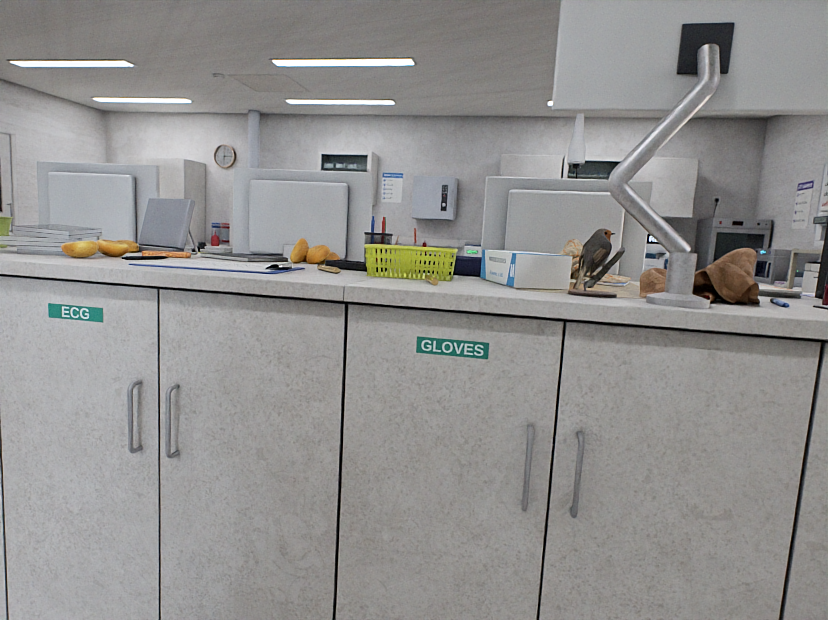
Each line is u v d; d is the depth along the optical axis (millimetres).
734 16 927
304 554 1111
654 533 965
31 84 6338
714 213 6263
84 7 3932
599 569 993
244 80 5615
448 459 1025
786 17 912
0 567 1274
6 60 5410
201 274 1062
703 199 6269
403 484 1049
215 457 1126
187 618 1187
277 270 1224
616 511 974
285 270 1237
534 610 1027
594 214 1656
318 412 1067
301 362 1062
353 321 1031
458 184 6800
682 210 6024
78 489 1204
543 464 990
